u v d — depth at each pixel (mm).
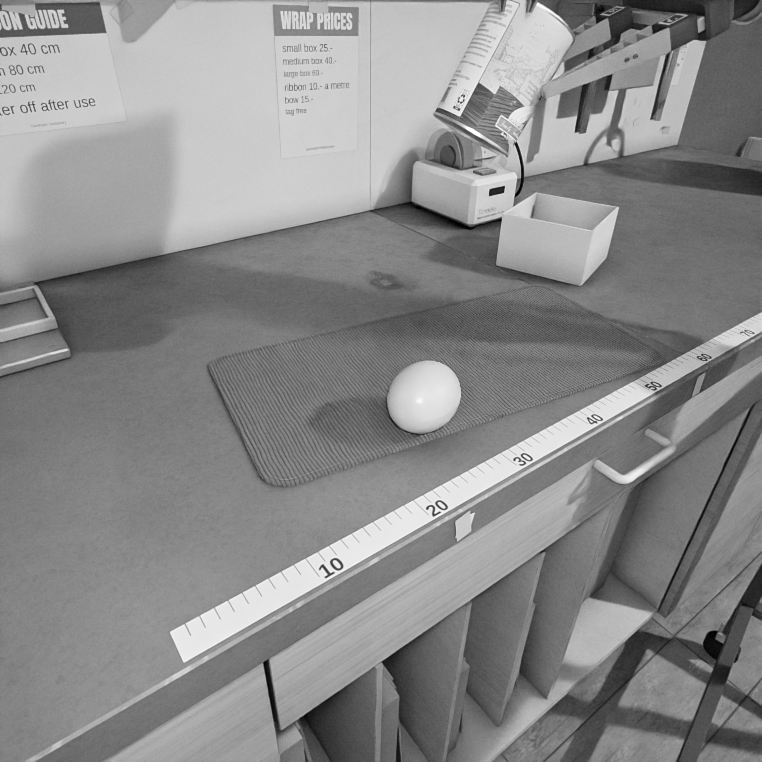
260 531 440
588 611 1266
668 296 792
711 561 1283
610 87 1198
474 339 683
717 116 1715
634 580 1300
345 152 1001
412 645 908
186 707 366
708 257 912
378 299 775
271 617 380
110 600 389
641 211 1102
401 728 1060
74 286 798
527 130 1235
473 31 1041
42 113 723
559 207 908
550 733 1167
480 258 898
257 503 464
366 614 487
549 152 1307
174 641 365
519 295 784
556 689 1123
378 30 934
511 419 560
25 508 457
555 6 1125
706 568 1286
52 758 317
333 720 900
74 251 819
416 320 721
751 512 1295
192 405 573
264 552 424
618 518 1147
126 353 653
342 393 588
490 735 1052
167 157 834
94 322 713
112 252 850
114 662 354
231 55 822
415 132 1068
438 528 452
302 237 966
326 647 473
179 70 792
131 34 741
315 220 1028
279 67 868
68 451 514
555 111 1258
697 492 1097
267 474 489
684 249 940
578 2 1155
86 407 568
